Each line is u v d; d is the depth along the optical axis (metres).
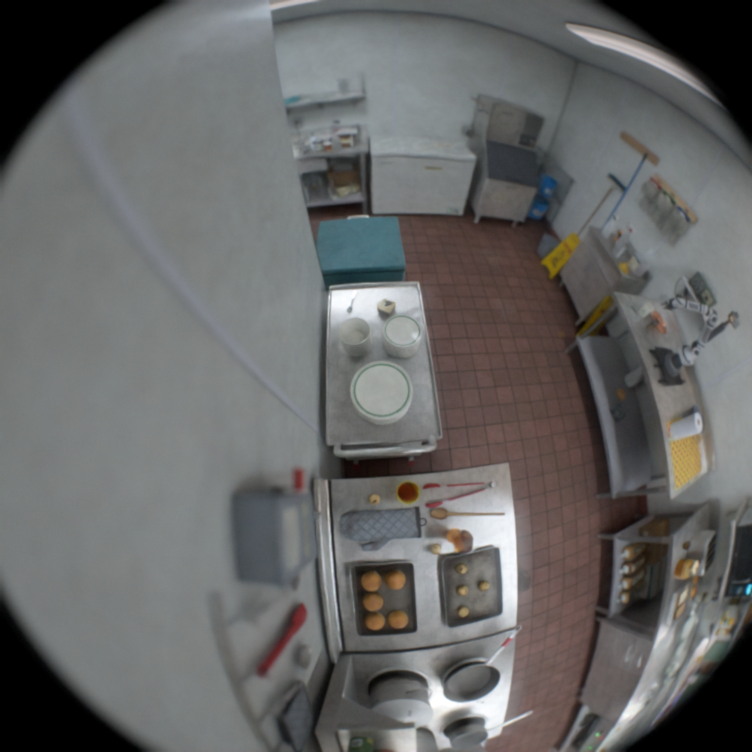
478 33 0.910
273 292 0.673
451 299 2.428
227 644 0.232
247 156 0.414
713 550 0.522
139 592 0.140
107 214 0.133
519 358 2.216
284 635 0.397
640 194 1.218
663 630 0.501
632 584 1.098
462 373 2.156
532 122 1.702
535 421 2.008
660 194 1.026
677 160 0.634
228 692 0.167
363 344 1.149
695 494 0.999
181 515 0.257
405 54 1.311
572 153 1.898
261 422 0.570
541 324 2.354
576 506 1.735
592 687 0.731
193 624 0.195
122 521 0.158
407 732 0.279
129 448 0.193
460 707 0.573
